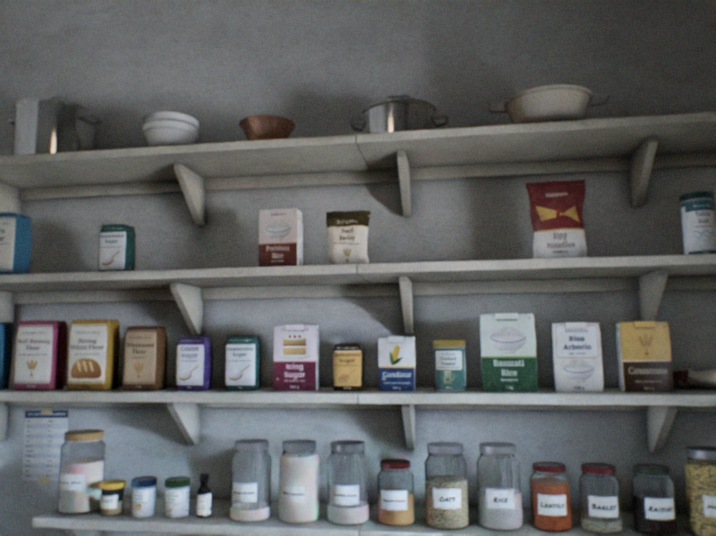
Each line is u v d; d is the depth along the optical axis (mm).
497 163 1800
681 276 1680
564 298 1739
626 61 1797
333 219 1697
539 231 1599
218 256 1919
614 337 1705
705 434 1638
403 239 1834
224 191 1943
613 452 1668
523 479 1695
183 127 1793
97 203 2008
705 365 1660
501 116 1835
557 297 1743
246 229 1915
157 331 1710
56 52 2106
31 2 2147
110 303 1955
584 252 1571
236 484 1579
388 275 1612
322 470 1784
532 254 1769
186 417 1764
